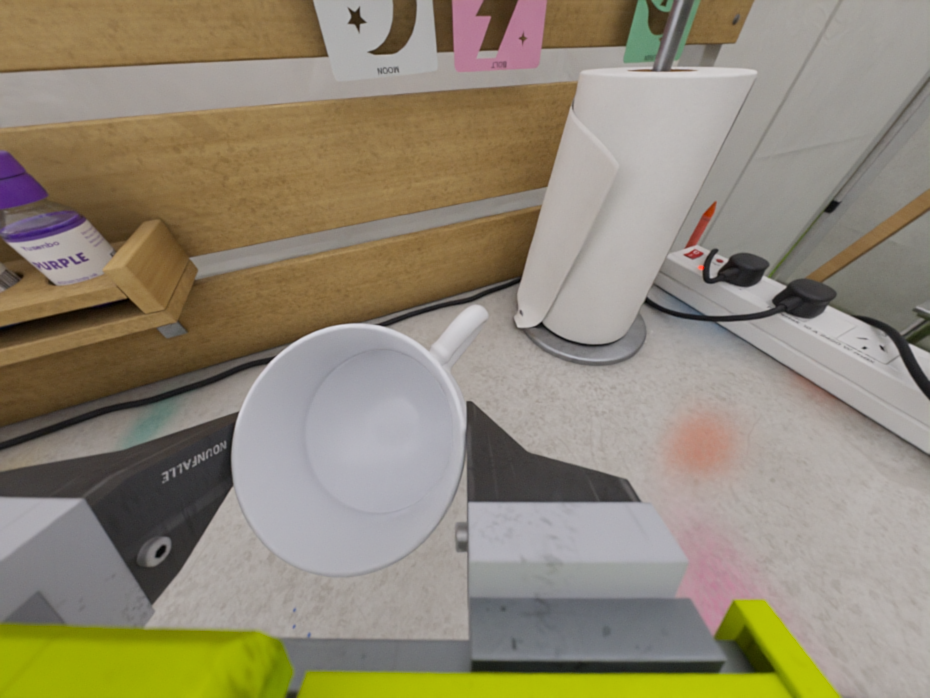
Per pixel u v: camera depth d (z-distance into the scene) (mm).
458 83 433
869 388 254
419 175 289
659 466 237
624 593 52
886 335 273
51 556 56
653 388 291
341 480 136
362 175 269
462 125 277
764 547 196
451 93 257
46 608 55
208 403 292
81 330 189
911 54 829
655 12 283
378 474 143
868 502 213
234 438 99
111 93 310
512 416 273
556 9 250
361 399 153
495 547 51
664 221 226
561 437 257
